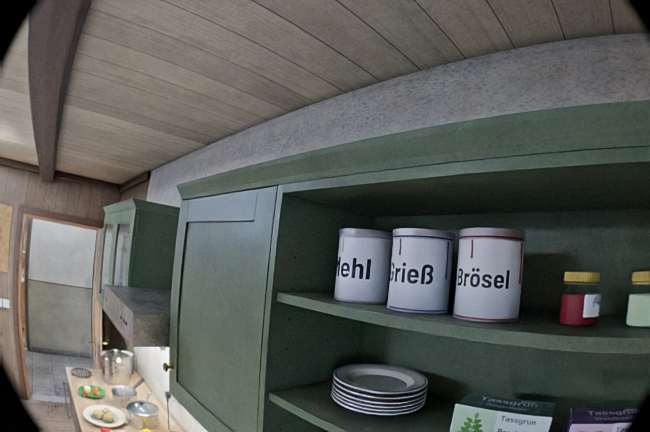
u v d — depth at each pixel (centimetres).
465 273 48.2
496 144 40.4
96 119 140.6
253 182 77.0
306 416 56.8
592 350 29.0
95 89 108.5
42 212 259.6
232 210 82.3
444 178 47.0
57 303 384.1
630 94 50.3
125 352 224.6
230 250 81.6
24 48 69.8
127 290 131.8
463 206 64.8
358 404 57.5
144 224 154.4
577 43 59.6
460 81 81.8
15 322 223.9
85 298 420.4
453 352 69.1
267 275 68.8
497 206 61.2
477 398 47.9
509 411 41.0
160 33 77.7
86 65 89.6
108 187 315.3
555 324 40.6
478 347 65.5
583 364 49.0
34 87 73.1
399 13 67.9
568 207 54.1
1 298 215.3
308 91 111.4
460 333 41.4
